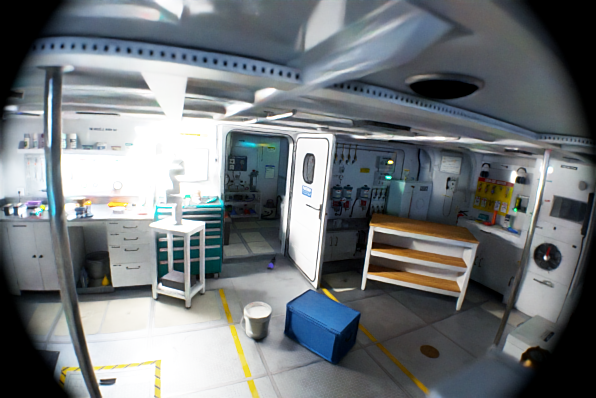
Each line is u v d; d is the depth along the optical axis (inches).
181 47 19.41
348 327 84.68
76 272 106.45
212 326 96.84
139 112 72.15
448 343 95.07
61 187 26.25
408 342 95.65
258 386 72.81
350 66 16.99
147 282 113.76
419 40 12.77
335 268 154.83
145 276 112.92
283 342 92.34
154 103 52.86
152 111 73.26
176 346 84.48
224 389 70.44
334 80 20.11
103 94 44.99
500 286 129.82
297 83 23.07
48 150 24.61
